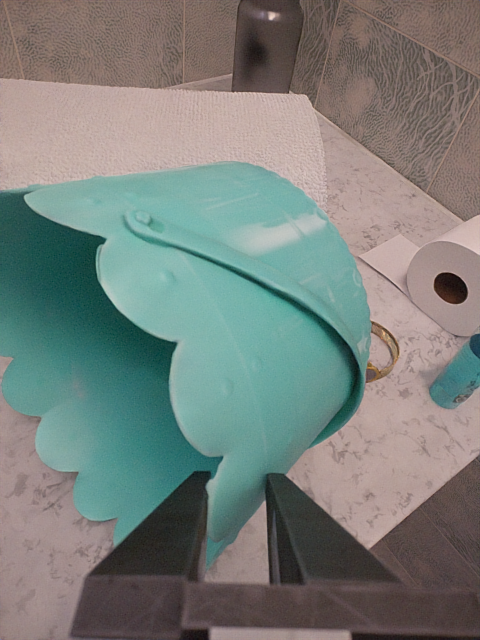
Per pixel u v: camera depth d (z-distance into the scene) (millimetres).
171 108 381
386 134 561
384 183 552
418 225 511
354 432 350
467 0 432
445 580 838
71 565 276
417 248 486
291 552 106
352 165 568
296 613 78
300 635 76
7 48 493
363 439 347
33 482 302
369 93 558
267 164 344
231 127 363
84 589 85
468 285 382
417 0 469
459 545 764
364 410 362
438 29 463
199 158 342
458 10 441
